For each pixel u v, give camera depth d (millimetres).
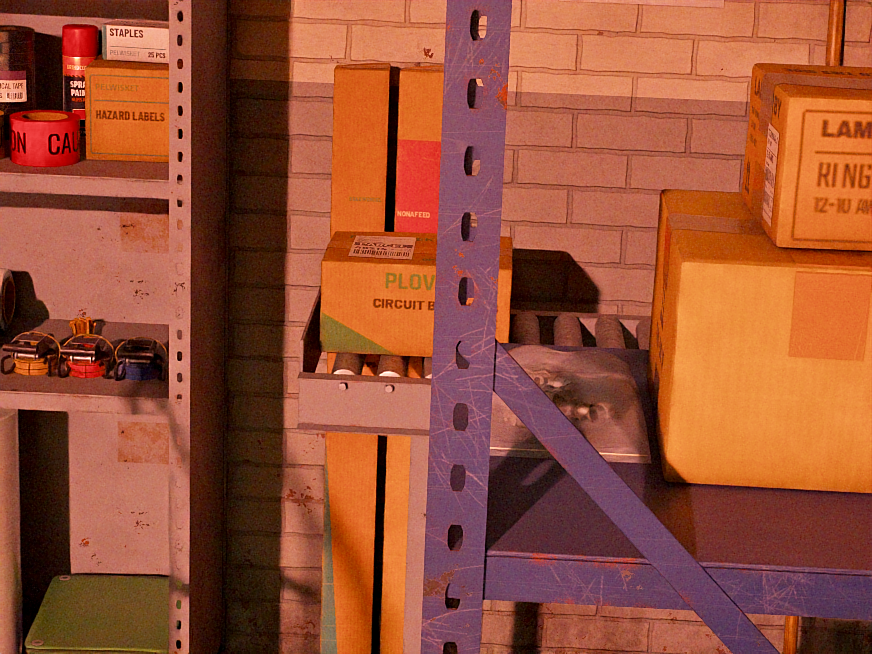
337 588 3710
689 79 3564
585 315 3410
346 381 2994
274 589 3880
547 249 3664
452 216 1096
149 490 3820
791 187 1262
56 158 3245
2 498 3540
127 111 3289
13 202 3667
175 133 3157
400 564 3704
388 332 3090
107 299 3714
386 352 3100
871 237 1271
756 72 1371
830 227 1269
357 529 3677
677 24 3537
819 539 1195
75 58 3457
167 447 3794
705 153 3602
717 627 1164
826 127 1251
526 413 1130
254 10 3558
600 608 3866
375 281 3068
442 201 1093
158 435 3787
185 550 3362
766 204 1307
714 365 1254
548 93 3581
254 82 3595
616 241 3655
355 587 3710
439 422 1130
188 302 3237
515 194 3636
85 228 3676
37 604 3898
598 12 3536
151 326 3703
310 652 3915
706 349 1251
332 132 3616
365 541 3684
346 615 3726
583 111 3588
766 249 1279
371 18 3554
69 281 3706
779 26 3532
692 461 1272
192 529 3387
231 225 3673
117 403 3295
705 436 1267
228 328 3730
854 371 1249
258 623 3902
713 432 1266
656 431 1361
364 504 3663
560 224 3649
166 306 3713
